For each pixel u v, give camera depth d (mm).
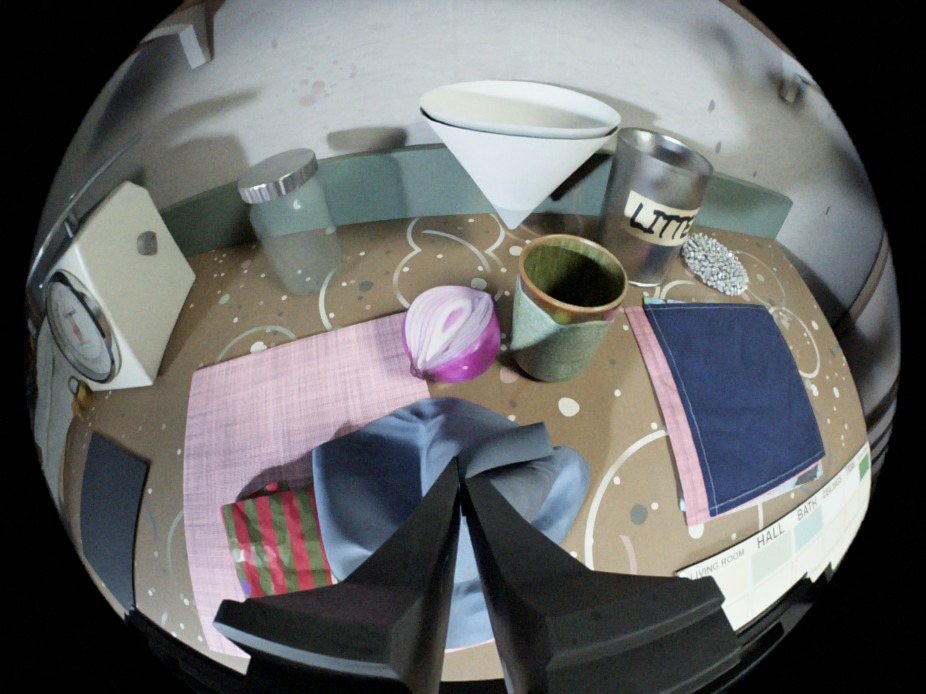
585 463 216
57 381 276
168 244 286
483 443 100
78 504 154
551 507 200
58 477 168
